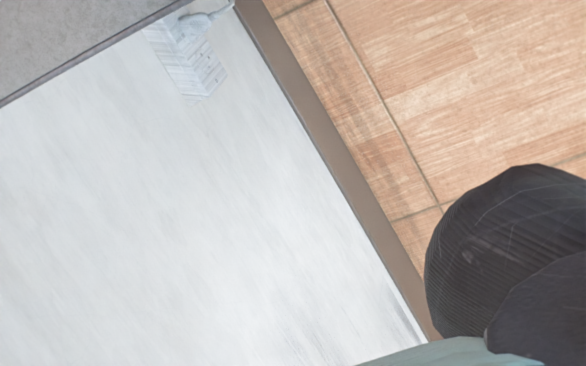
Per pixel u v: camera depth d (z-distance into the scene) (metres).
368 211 1.450
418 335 1.480
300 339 1.157
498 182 0.093
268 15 1.376
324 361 1.190
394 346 1.388
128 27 0.602
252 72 1.287
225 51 1.240
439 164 1.429
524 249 0.084
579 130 1.326
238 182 1.155
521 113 1.342
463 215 0.092
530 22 1.266
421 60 1.349
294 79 1.378
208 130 1.135
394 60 1.362
